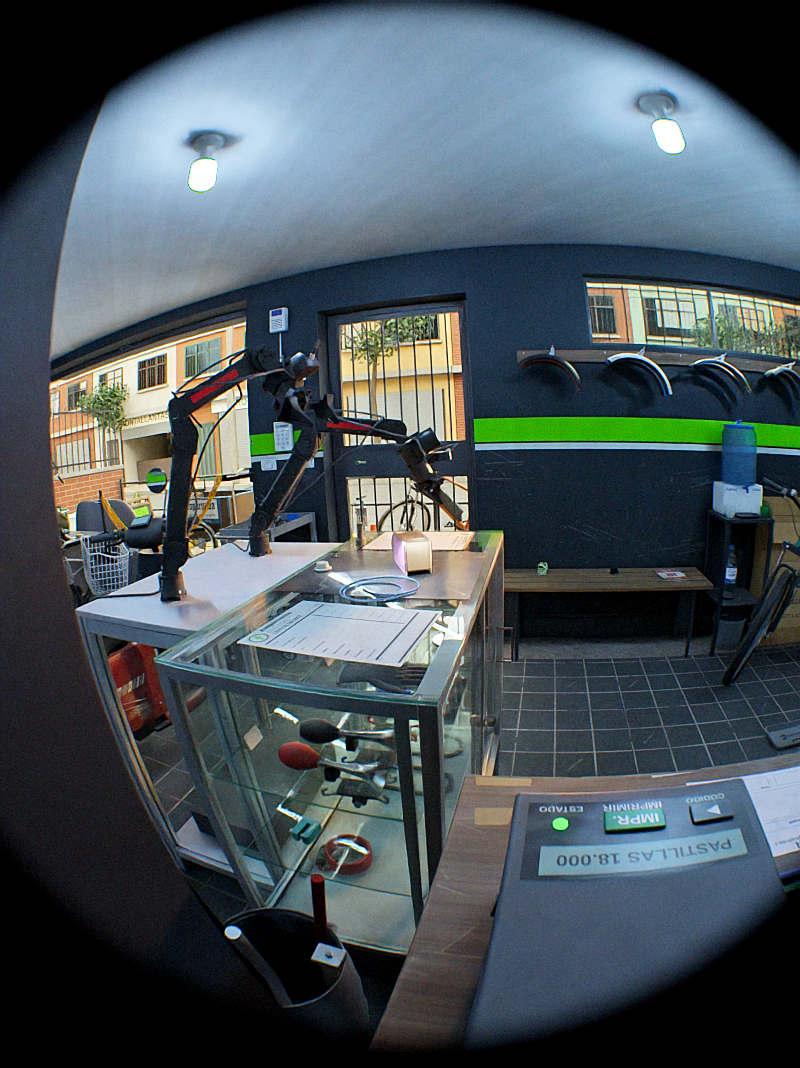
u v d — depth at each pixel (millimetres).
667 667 2308
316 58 799
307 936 663
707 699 1918
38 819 173
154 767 1636
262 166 1412
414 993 215
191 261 2267
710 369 2347
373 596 943
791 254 1793
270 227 2033
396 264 2684
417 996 212
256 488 3200
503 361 2659
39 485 215
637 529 2647
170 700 671
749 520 2142
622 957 134
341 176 1601
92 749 236
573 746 1779
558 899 184
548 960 144
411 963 247
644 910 161
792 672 1927
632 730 1815
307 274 2827
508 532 2843
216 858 1045
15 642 191
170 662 651
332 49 765
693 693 2000
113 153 997
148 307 2908
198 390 969
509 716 2071
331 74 892
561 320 2526
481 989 132
